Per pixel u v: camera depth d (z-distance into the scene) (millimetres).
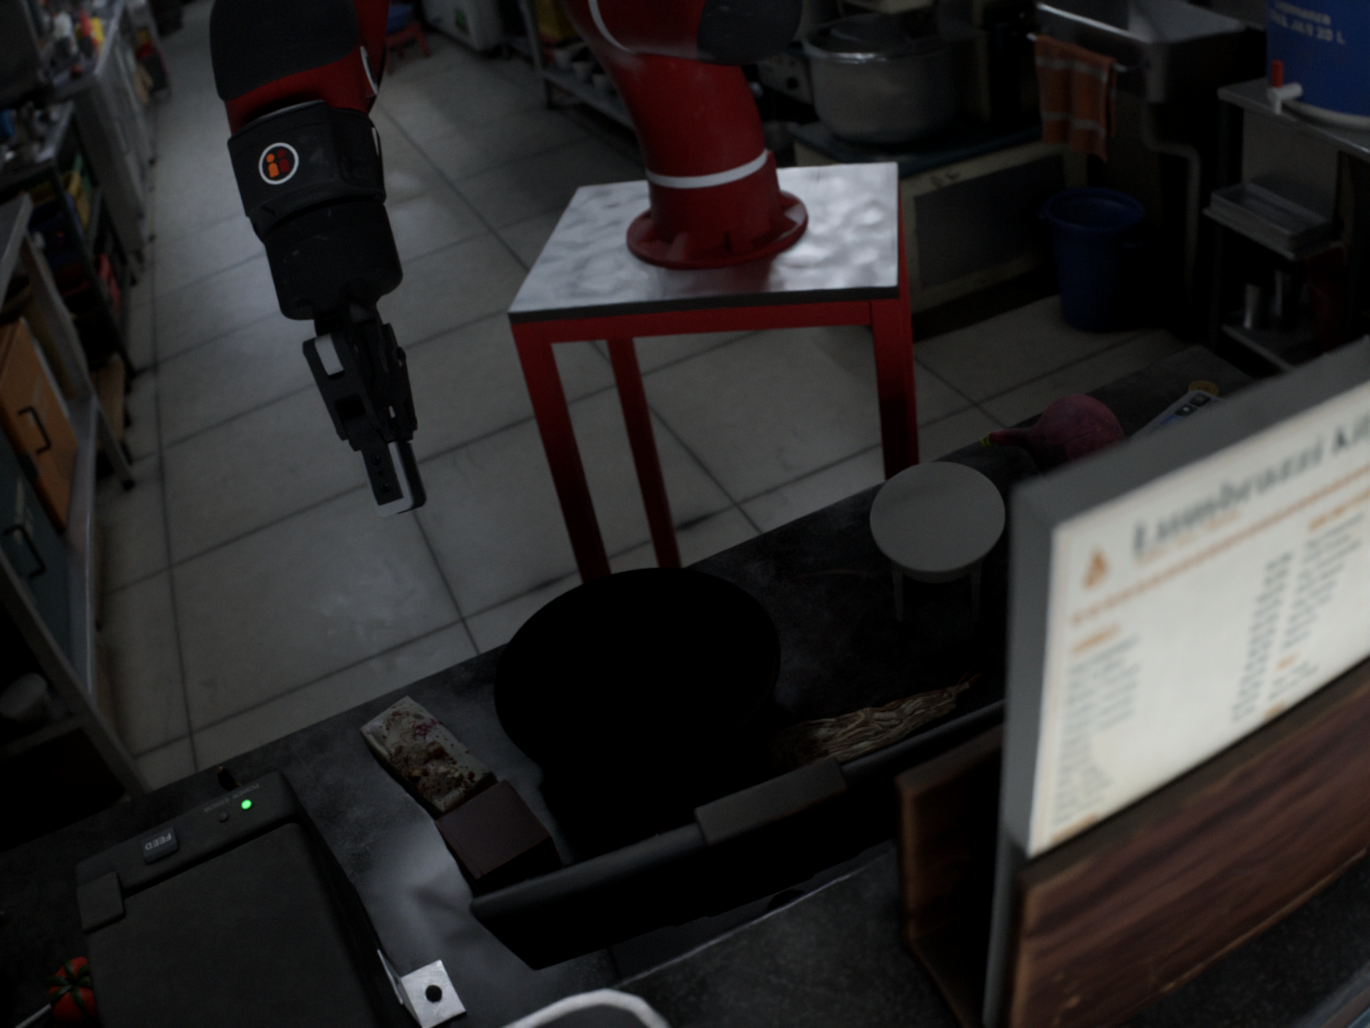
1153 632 228
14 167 2929
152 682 2264
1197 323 2654
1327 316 1913
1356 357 224
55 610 1900
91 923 509
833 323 1197
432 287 3502
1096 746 243
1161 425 878
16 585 1614
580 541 1438
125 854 554
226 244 4216
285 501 2709
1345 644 273
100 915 513
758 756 709
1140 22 2287
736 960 381
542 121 4624
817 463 2485
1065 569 205
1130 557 211
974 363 2695
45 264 2939
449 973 614
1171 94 2026
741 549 863
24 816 1931
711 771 705
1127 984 313
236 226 4359
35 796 1925
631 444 1719
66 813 1978
